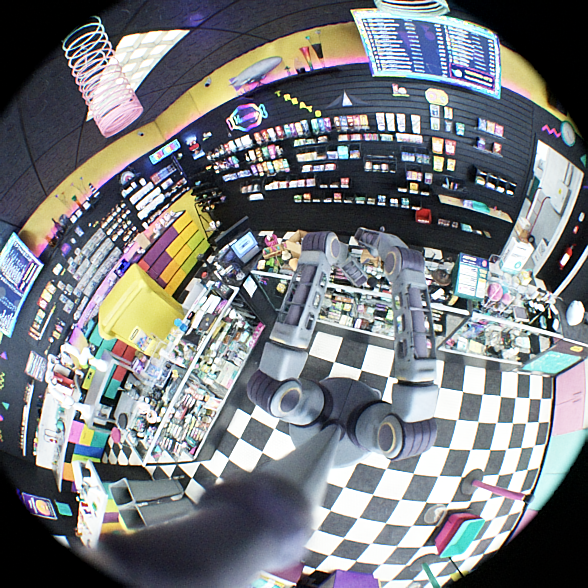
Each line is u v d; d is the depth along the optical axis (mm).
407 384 351
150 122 2027
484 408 963
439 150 1190
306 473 83
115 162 1855
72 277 1729
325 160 2058
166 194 2878
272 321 2206
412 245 2456
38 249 1100
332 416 564
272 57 950
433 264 1146
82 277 1894
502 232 1310
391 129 1287
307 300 521
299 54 930
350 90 1161
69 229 1473
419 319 406
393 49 451
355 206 2450
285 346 494
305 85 1270
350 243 2844
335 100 1317
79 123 527
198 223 3827
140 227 2682
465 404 1107
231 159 2373
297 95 1410
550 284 970
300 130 1695
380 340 1693
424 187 1696
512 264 583
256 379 499
